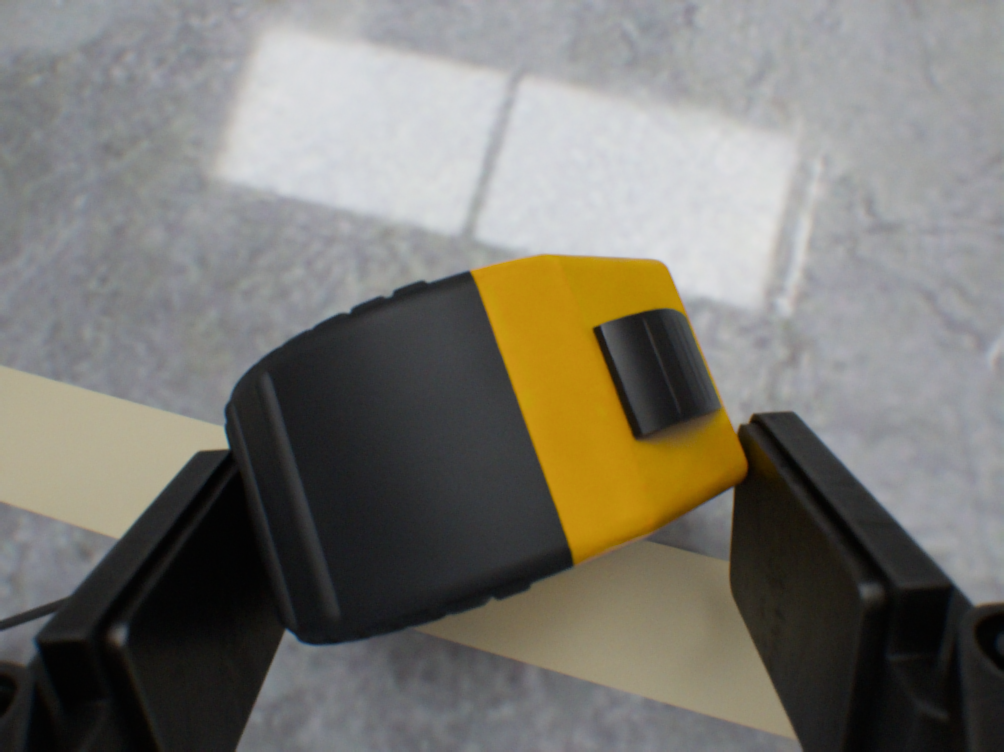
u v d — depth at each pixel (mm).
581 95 146
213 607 82
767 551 87
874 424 131
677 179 142
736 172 140
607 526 70
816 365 134
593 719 130
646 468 75
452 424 71
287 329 146
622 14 148
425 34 152
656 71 145
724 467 87
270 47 156
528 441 71
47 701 64
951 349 131
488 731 131
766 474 86
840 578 66
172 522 78
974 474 128
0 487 149
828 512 73
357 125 151
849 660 65
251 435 83
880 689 64
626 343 76
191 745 74
